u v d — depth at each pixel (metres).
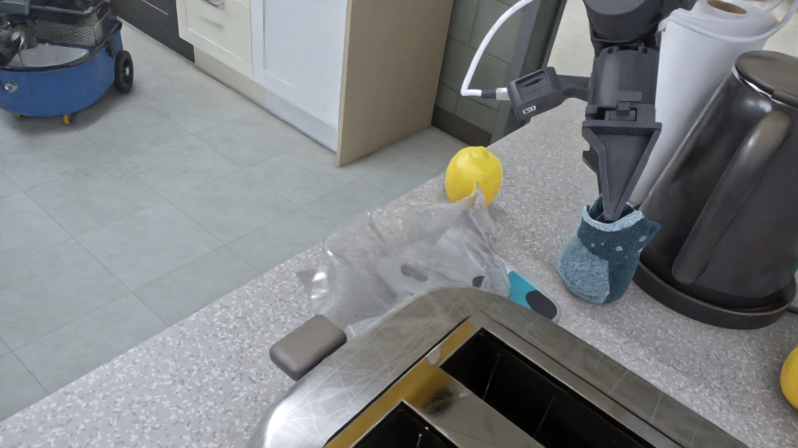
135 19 2.955
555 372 0.257
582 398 0.250
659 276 0.599
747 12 0.623
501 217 0.669
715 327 0.582
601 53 0.542
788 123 0.469
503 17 0.586
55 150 2.140
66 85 2.131
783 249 0.542
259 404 0.441
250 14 2.290
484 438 0.227
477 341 0.275
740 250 0.545
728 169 0.465
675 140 0.673
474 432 0.228
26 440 0.396
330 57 2.109
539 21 2.214
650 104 0.479
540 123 0.862
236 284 1.774
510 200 0.698
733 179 0.460
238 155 2.290
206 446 0.411
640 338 0.555
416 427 0.235
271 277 0.542
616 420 0.243
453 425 0.229
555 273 0.608
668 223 0.581
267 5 2.217
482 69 2.424
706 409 0.502
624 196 0.505
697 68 0.625
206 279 1.771
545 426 0.272
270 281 0.538
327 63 2.143
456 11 2.391
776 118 0.465
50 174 2.034
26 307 1.599
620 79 0.526
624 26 0.495
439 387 0.241
